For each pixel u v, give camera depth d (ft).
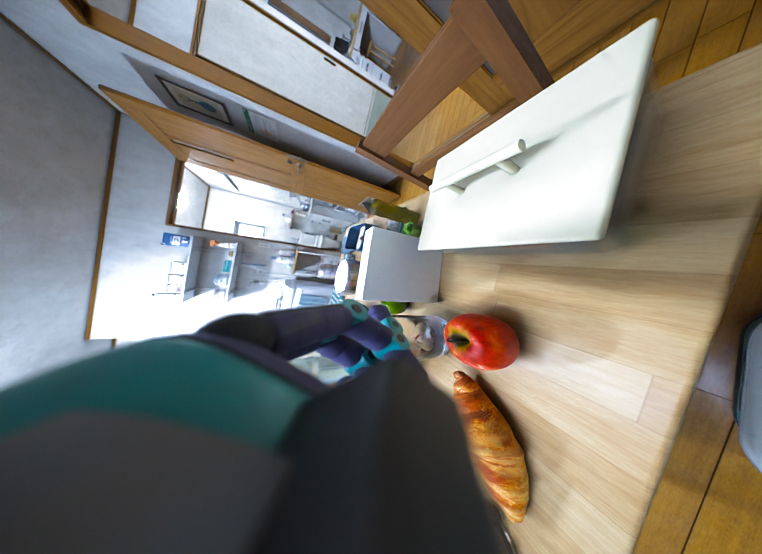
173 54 3.414
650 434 0.371
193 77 3.697
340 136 4.939
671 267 0.384
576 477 0.443
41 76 3.608
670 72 1.851
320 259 8.101
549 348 0.529
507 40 0.765
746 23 1.553
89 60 3.638
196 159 5.564
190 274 5.936
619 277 0.442
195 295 6.492
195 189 9.510
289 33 6.474
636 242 0.429
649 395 0.379
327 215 9.429
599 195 0.313
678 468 1.464
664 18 1.951
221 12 5.666
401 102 1.215
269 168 5.536
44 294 4.344
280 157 4.847
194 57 3.536
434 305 0.953
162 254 5.947
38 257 4.107
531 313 0.582
